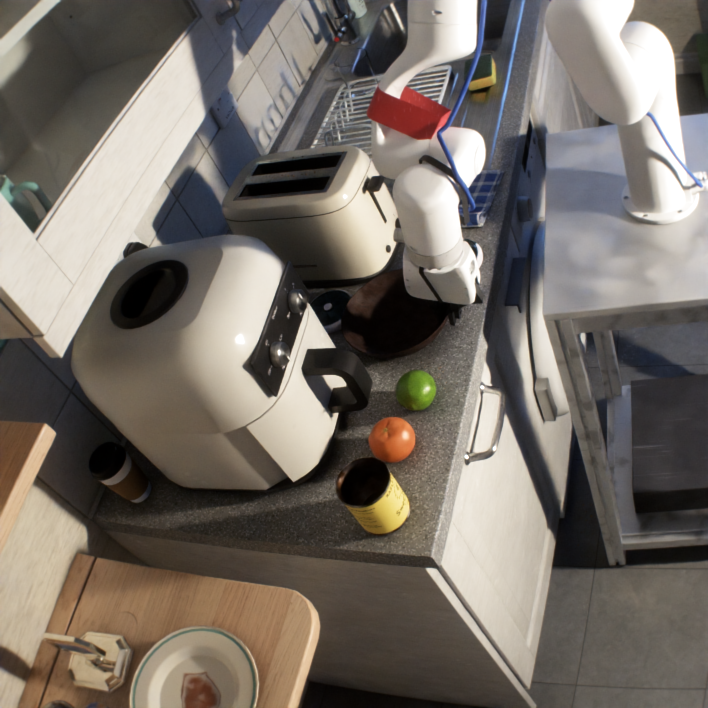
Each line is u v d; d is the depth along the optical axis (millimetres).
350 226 1253
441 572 1069
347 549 1029
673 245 1116
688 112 2719
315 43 1986
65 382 1205
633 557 1777
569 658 1678
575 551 1848
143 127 920
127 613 1099
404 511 1016
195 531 1141
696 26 2696
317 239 1283
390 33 2094
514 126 1490
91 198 841
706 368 2026
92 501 1247
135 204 915
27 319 762
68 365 1212
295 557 1107
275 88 1804
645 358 2125
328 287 1381
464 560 1134
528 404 1496
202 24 1025
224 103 1600
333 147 1311
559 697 1625
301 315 1065
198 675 986
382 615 1237
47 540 1158
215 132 1587
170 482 1222
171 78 968
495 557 1285
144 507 1208
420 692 1677
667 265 1097
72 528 1210
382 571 1065
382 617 1247
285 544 1073
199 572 1305
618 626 1682
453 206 944
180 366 933
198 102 1027
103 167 858
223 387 949
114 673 1020
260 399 988
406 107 943
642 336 2176
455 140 948
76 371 1014
